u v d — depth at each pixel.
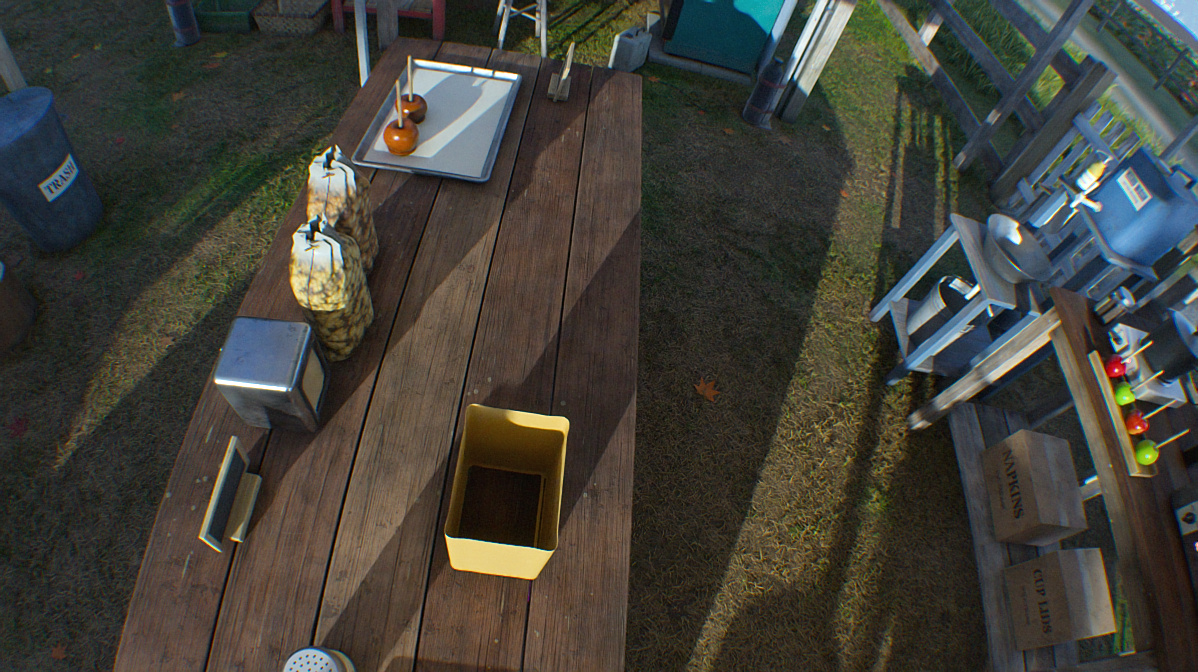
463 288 0.974
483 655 0.677
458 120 1.209
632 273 1.060
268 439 0.776
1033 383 2.425
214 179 2.176
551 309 0.984
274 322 0.707
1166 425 1.232
